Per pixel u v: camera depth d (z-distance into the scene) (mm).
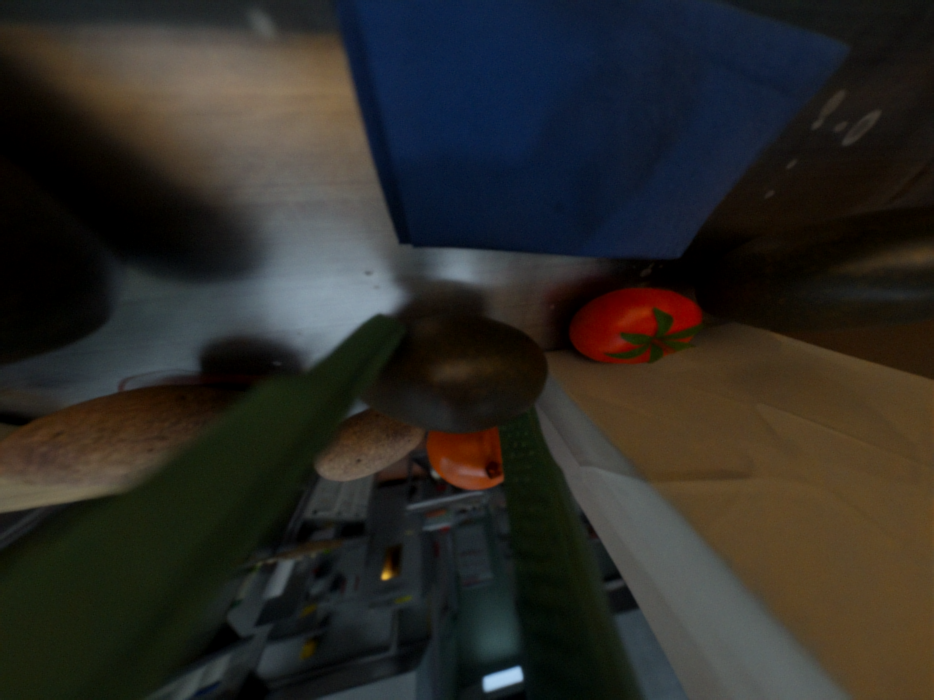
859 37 57
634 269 104
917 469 61
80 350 88
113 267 51
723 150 56
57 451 62
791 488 61
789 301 70
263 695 1487
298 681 2268
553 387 125
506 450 74
